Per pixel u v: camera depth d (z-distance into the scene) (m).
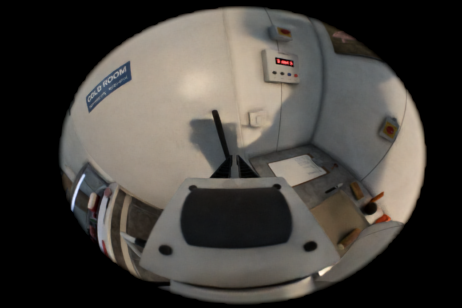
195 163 0.535
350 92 0.298
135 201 0.589
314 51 0.236
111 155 0.307
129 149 0.343
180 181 0.602
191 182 0.075
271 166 0.608
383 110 0.161
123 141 0.304
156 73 0.187
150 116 0.297
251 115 0.478
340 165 0.541
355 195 0.338
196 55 0.187
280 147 0.743
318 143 0.728
